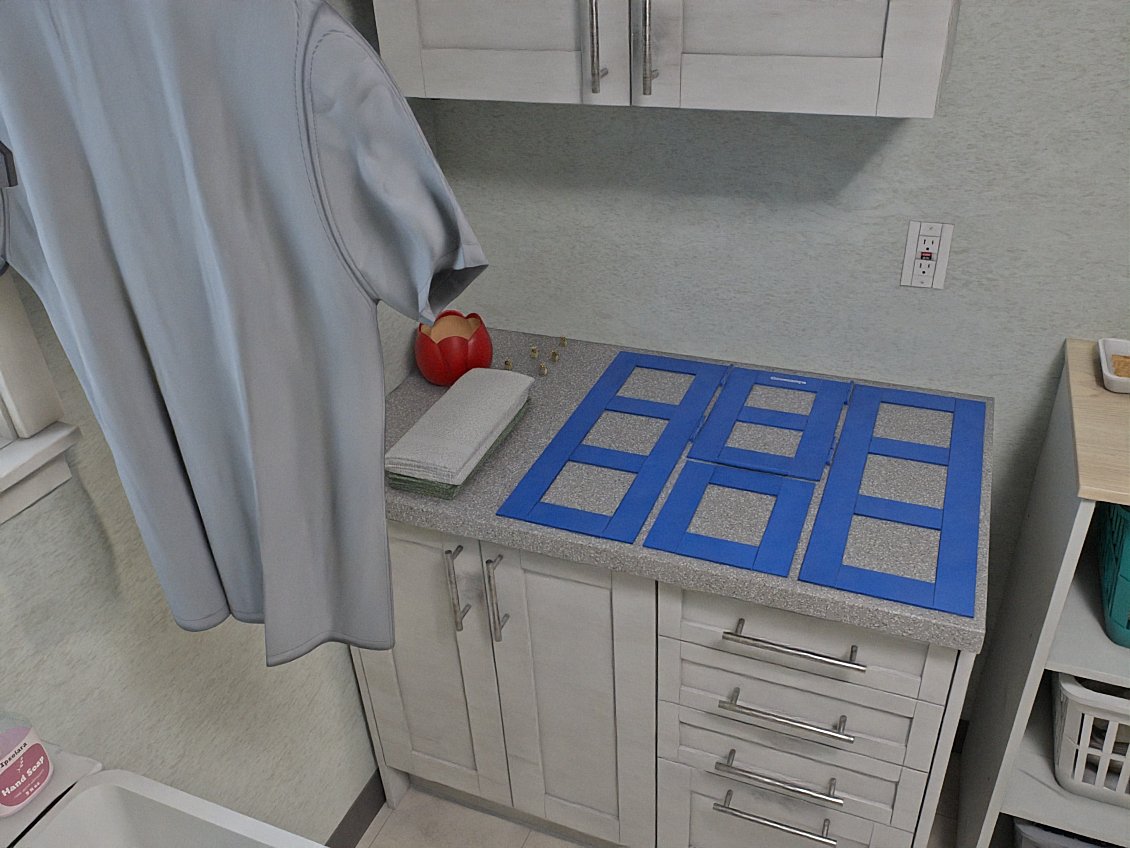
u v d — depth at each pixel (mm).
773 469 1456
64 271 802
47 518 1120
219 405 854
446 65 1357
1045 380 1586
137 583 1272
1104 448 1253
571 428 1604
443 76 1368
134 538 1253
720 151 1601
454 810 2014
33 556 1110
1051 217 1454
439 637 1661
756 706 1437
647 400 1674
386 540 880
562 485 1466
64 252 794
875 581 1235
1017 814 1528
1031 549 1560
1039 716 1681
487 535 1408
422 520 1447
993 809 1537
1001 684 1635
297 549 896
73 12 679
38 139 749
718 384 1712
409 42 1361
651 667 1475
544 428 1616
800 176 1570
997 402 1638
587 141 1685
